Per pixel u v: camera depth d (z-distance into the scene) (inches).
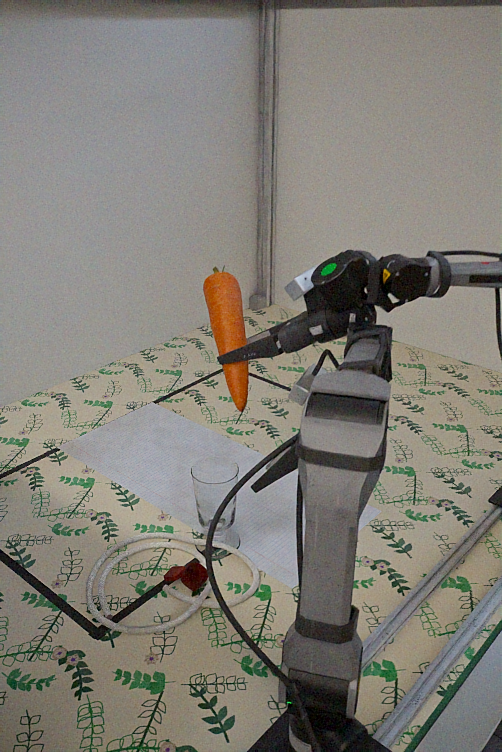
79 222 64.20
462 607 42.14
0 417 62.12
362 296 38.07
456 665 38.37
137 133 66.15
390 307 39.00
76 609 41.85
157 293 74.15
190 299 78.22
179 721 35.22
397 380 68.91
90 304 67.91
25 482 53.35
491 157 64.01
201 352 74.60
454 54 63.17
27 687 37.01
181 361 72.58
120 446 57.88
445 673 37.50
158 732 34.69
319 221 78.91
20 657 38.73
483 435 59.75
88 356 69.64
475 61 62.19
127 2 61.34
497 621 41.20
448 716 61.32
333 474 26.52
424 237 71.03
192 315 79.24
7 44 54.56
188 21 66.82
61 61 58.30
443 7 62.48
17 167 58.10
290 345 39.42
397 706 35.12
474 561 45.74
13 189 58.40
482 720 61.02
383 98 68.98
